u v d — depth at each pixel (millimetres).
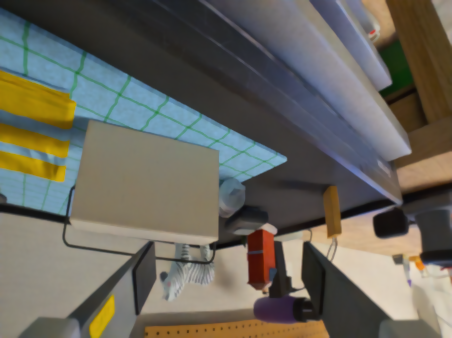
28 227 424
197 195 200
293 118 175
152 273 137
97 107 171
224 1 147
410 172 431
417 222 518
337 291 96
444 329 2142
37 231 432
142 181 184
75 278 454
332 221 292
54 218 434
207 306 627
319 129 200
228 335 616
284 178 286
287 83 183
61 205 371
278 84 174
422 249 500
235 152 227
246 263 751
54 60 133
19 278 398
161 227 180
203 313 615
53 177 253
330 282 104
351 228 815
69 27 120
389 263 1589
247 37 166
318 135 195
